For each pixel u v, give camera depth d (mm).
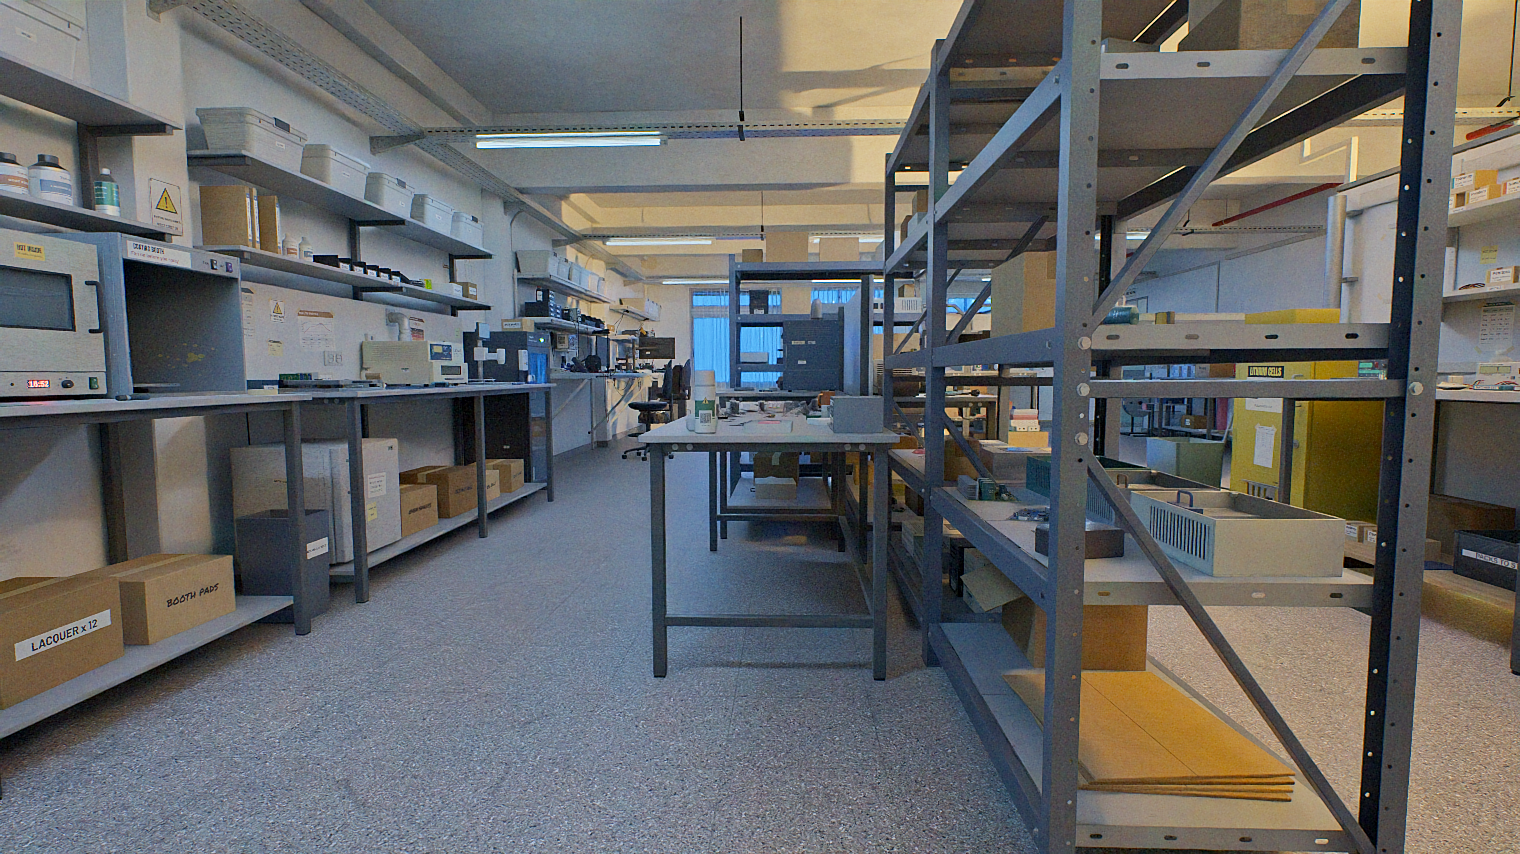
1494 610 3017
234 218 3116
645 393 13312
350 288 4358
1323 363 3585
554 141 4612
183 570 2419
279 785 1765
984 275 11333
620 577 3558
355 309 4274
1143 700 1789
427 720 2093
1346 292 4057
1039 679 1914
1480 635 2732
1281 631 2783
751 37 4780
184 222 2976
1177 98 1447
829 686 2310
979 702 1859
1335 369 3584
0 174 2218
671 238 8058
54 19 2253
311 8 3972
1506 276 2938
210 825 1609
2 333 1946
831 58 5104
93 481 2747
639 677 2384
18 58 2132
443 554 4027
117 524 2778
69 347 2127
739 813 1645
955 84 2538
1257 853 1501
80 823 1618
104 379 2236
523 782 1773
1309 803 1415
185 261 2487
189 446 3000
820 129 4475
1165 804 1414
